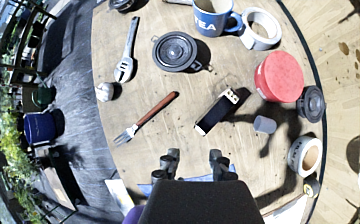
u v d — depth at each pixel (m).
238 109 0.278
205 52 0.285
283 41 0.253
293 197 0.249
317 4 0.105
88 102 1.314
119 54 0.316
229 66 0.278
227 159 0.112
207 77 0.286
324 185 0.193
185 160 0.296
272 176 0.264
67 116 1.385
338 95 0.155
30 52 1.771
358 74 0.068
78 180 1.399
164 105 0.291
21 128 0.975
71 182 1.439
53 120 1.422
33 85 1.410
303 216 0.232
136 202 0.319
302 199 0.237
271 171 0.265
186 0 0.263
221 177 0.092
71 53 1.375
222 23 0.221
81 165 1.367
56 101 1.430
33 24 1.091
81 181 1.388
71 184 1.443
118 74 0.301
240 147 0.278
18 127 0.903
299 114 0.245
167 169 0.102
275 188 0.262
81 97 1.330
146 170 0.310
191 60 0.241
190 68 0.291
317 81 0.934
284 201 0.254
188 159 0.295
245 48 0.271
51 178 1.251
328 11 0.085
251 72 0.271
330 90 0.184
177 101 0.296
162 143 0.303
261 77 0.227
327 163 0.202
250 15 0.238
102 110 0.325
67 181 1.460
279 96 0.203
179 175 0.299
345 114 0.135
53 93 1.448
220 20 0.208
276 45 0.258
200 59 0.287
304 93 0.225
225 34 0.277
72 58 1.368
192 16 0.287
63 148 1.427
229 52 0.277
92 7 1.333
